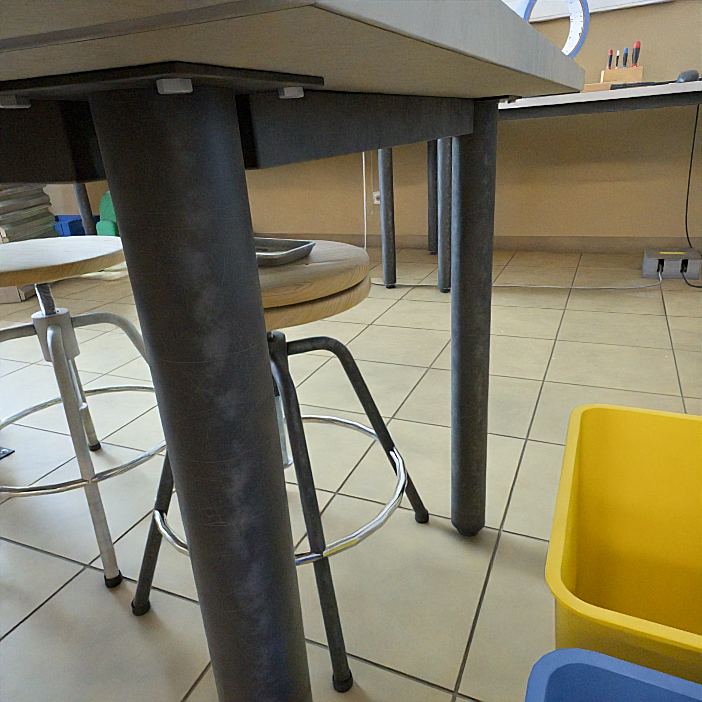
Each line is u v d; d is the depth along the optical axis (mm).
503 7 263
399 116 472
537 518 1034
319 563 733
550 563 365
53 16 109
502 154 2950
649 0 2452
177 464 286
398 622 839
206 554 301
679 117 2596
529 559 941
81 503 1171
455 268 817
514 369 1645
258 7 114
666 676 291
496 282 2525
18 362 1966
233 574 303
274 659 333
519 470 1175
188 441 274
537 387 1527
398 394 1540
